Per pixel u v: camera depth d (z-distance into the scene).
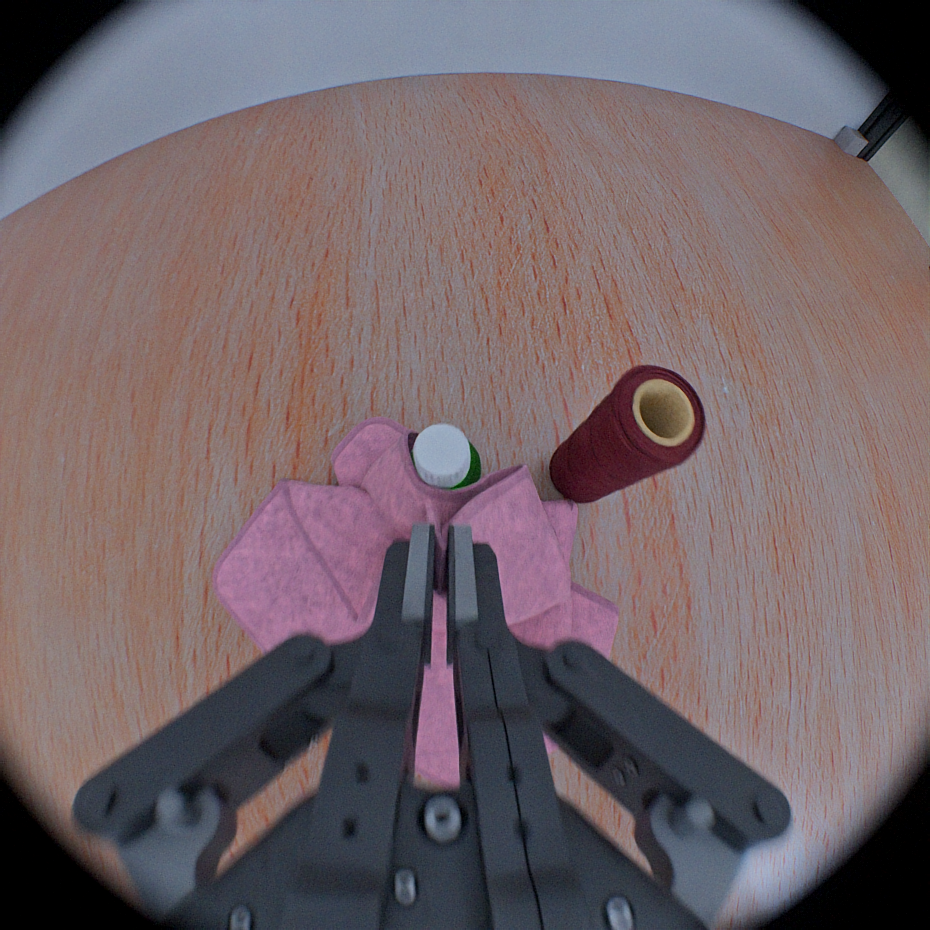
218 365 0.245
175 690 0.186
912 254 0.317
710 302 0.264
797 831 0.153
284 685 0.061
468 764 0.054
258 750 0.055
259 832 0.162
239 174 0.306
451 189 0.291
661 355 0.250
